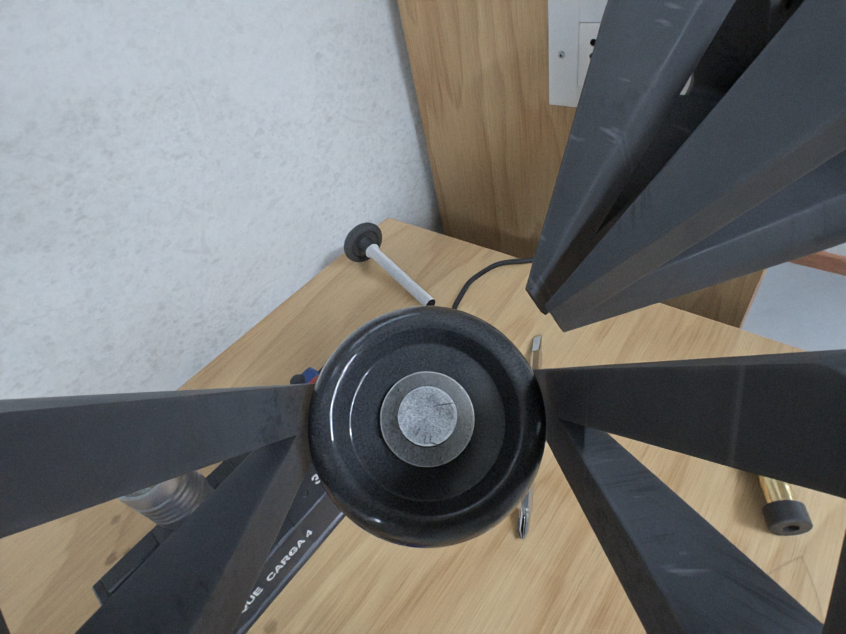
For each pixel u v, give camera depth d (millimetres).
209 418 60
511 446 84
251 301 468
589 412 73
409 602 260
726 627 51
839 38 58
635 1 80
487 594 255
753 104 64
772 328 1392
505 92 445
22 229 304
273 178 438
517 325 391
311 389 96
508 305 410
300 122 439
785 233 79
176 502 228
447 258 473
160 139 351
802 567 234
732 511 260
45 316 332
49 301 331
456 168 555
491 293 425
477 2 402
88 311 354
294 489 86
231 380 410
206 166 386
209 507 73
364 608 262
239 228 429
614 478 73
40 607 295
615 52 81
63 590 301
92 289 351
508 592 254
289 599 272
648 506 67
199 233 401
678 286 84
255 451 85
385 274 474
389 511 79
